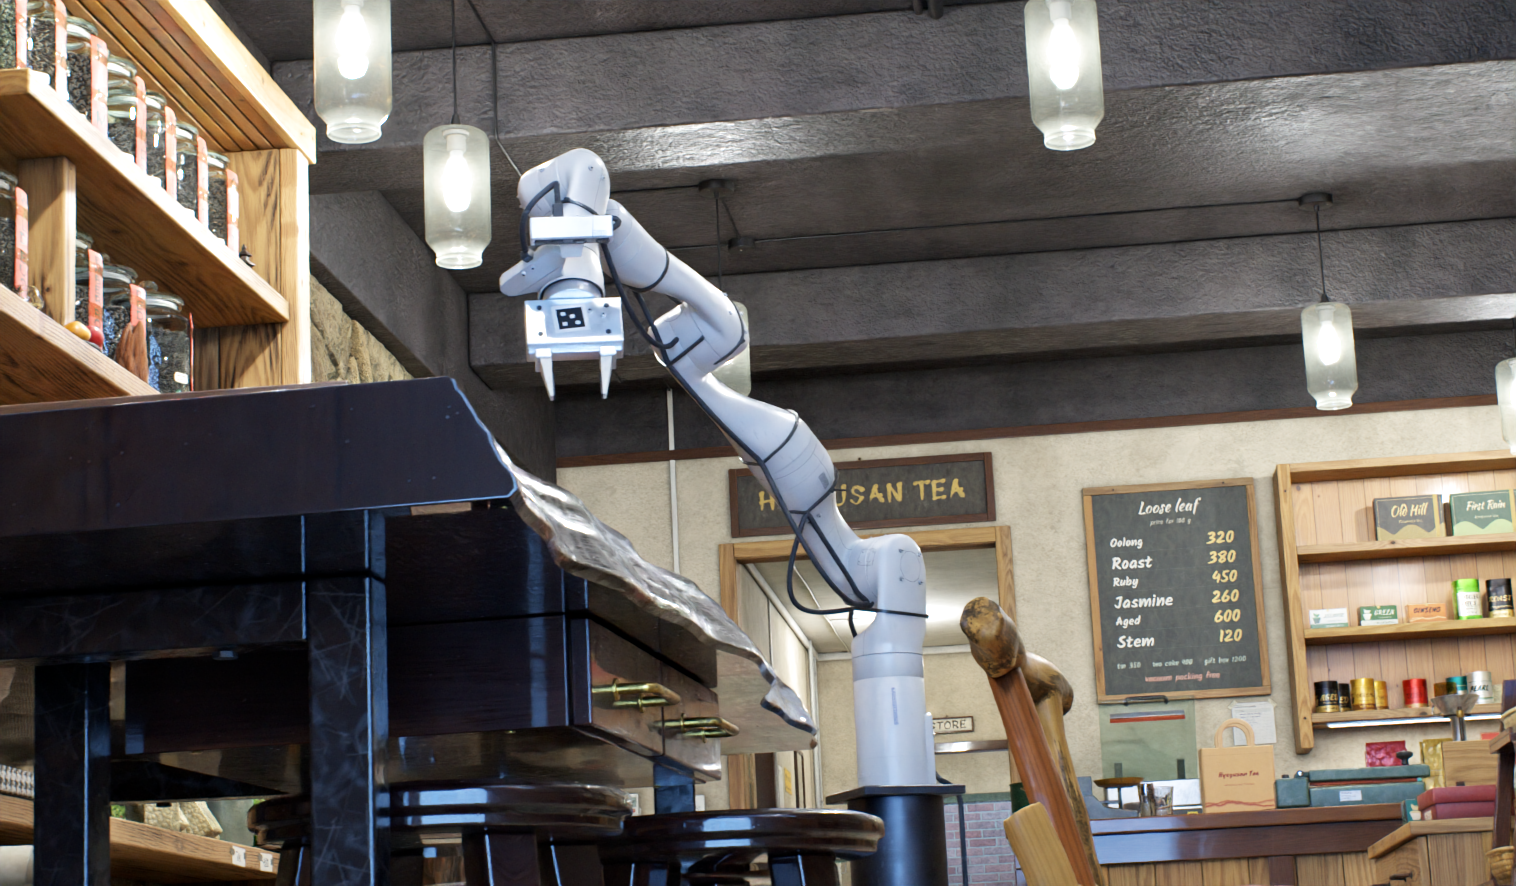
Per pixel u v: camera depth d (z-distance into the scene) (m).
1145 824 7.940
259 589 2.048
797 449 3.516
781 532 10.358
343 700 2.024
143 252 5.441
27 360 4.645
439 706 2.279
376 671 2.038
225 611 2.048
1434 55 6.576
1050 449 10.333
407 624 2.297
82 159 4.870
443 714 2.277
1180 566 10.181
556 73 6.803
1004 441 10.358
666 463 10.479
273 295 5.891
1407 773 7.990
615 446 10.510
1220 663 10.094
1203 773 8.459
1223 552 10.174
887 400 10.433
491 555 1.997
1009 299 8.881
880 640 3.582
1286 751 10.017
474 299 9.073
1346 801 7.972
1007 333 8.921
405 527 1.876
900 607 3.593
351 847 2.001
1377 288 8.761
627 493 10.472
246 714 2.305
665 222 8.408
